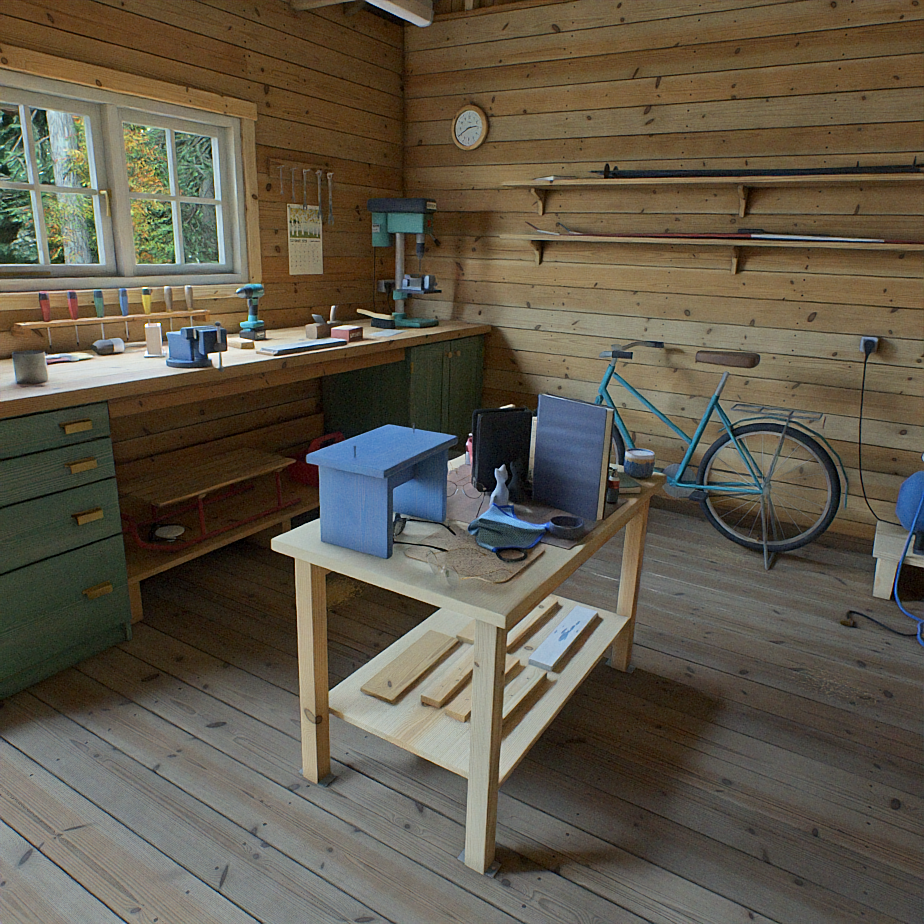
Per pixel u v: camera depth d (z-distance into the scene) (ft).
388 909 4.748
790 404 10.757
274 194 10.849
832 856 5.284
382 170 12.883
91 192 8.658
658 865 5.166
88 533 7.065
